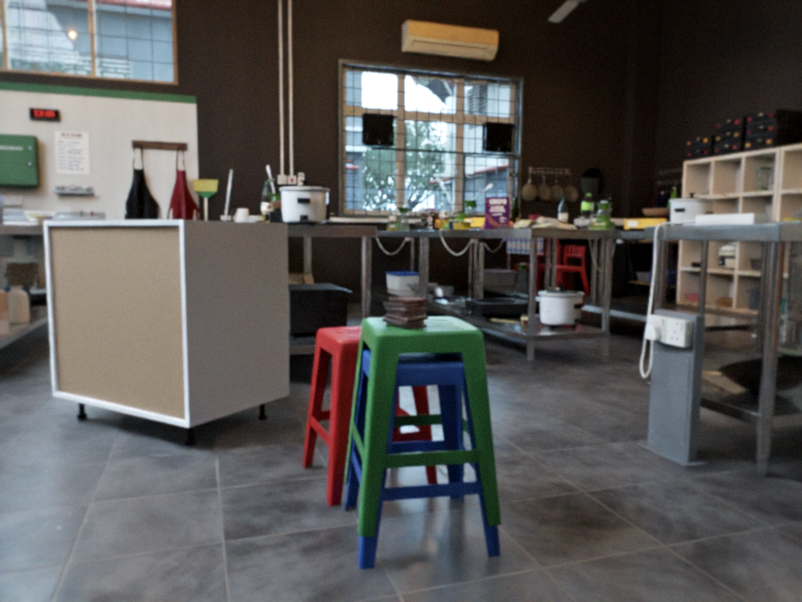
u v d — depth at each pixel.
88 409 2.685
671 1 7.633
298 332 3.375
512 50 7.384
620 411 2.721
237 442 2.275
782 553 1.505
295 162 6.728
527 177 7.616
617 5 7.762
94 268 2.350
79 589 1.328
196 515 1.682
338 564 1.438
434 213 5.456
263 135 6.596
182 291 2.095
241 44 6.436
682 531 1.613
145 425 2.467
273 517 1.674
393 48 6.936
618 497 1.821
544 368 3.598
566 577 1.391
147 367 2.244
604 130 7.886
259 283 2.394
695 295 6.995
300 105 6.684
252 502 1.766
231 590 1.329
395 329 1.459
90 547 1.506
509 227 3.917
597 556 1.483
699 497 1.826
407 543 1.538
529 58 7.463
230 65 6.423
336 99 6.797
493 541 1.479
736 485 1.916
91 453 2.149
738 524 1.655
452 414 1.750
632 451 2.214
